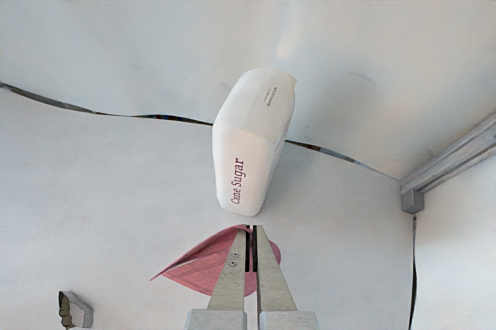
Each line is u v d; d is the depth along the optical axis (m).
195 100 0.306
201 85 0.274
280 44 0.204
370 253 0.385
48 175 0.294
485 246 0.249
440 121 0.249
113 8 0.193
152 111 0.333
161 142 0.338
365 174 0.405
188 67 0.243
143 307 0.307
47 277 0.280
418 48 0.184
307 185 0.377
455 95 0.212
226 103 0.170
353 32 0.179
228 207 0.326
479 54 0.181
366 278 0.377
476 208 0.270
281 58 0.222
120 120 0.328
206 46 0.211
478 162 0.259
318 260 0.364
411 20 0.169
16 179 0.283
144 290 0.310
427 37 0.176
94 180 0.310
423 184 0.358
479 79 0.195
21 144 0.291
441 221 0.346
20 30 0.231
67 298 0.263
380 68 0.210
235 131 0.167
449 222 0.325
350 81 0.238
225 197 0.293
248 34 0.199
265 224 0.355
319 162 0.388
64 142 0.305
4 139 0.287
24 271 0.272
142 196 0.324
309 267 0.360
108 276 0.302
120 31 0.207
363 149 0.369
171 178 0.335
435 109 0.235
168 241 0.324
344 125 0.325
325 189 0.383
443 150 0.294
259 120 0.166
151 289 0.312
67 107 0.769
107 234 0.307
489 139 0.221
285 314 0.061
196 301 0.322
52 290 0.280
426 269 0.374
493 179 0.243
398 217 0.408
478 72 0.191
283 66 0.233
